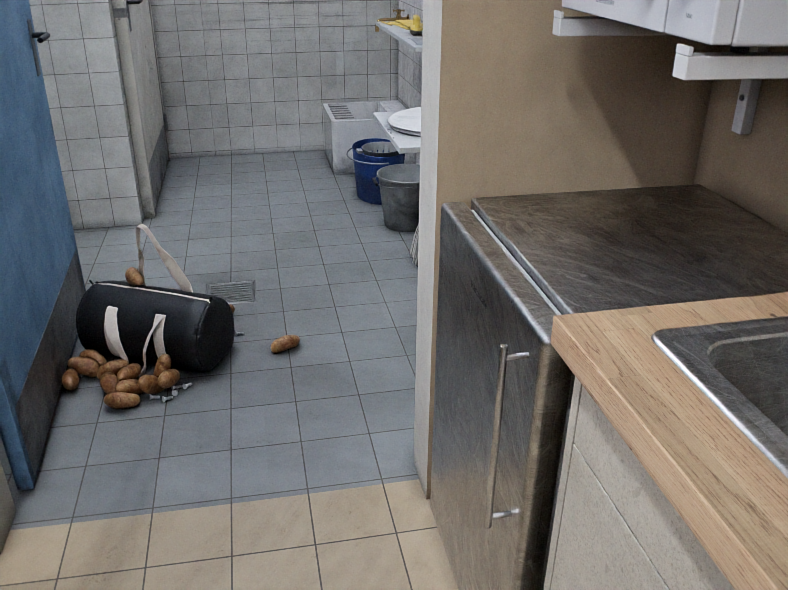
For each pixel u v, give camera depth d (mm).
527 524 1111
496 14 1361
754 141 1400
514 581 1173
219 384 2345
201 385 2339
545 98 1455
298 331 2654
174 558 1695
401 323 2710
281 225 3581
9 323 1831
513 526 1150
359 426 2154
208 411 2215
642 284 1101
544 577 1193
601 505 889
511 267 1163
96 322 2377
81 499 1866
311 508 1849
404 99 4531
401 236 3461
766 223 1334
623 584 845
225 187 4094
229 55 4402
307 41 4456
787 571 532
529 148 1497
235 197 3945
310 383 2354
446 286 1445
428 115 1510
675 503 644
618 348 820
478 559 1377
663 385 753
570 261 1175
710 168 1547
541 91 1447
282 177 4257
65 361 2364
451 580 1645
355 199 3921
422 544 1742
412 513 1835
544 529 1123
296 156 4641
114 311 2363
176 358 2337
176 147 4585
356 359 2486
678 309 903
